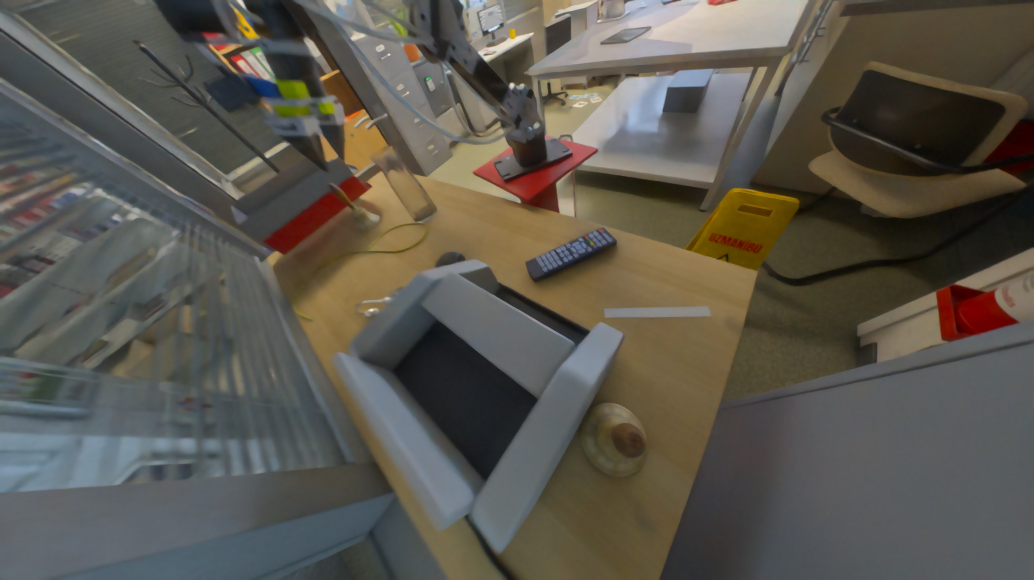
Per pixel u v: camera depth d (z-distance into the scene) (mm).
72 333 2251
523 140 580
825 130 1188
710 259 398
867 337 909
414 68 2464
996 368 129
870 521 154
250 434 625
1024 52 721
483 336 257
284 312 675
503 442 236
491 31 3138
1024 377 117
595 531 246
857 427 194
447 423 259
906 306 797
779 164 1415
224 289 2096
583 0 3205
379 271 606
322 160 353
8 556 99
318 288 633
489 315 271
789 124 1260
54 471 367
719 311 346
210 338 370
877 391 192
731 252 941
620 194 1840
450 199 724
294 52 288
